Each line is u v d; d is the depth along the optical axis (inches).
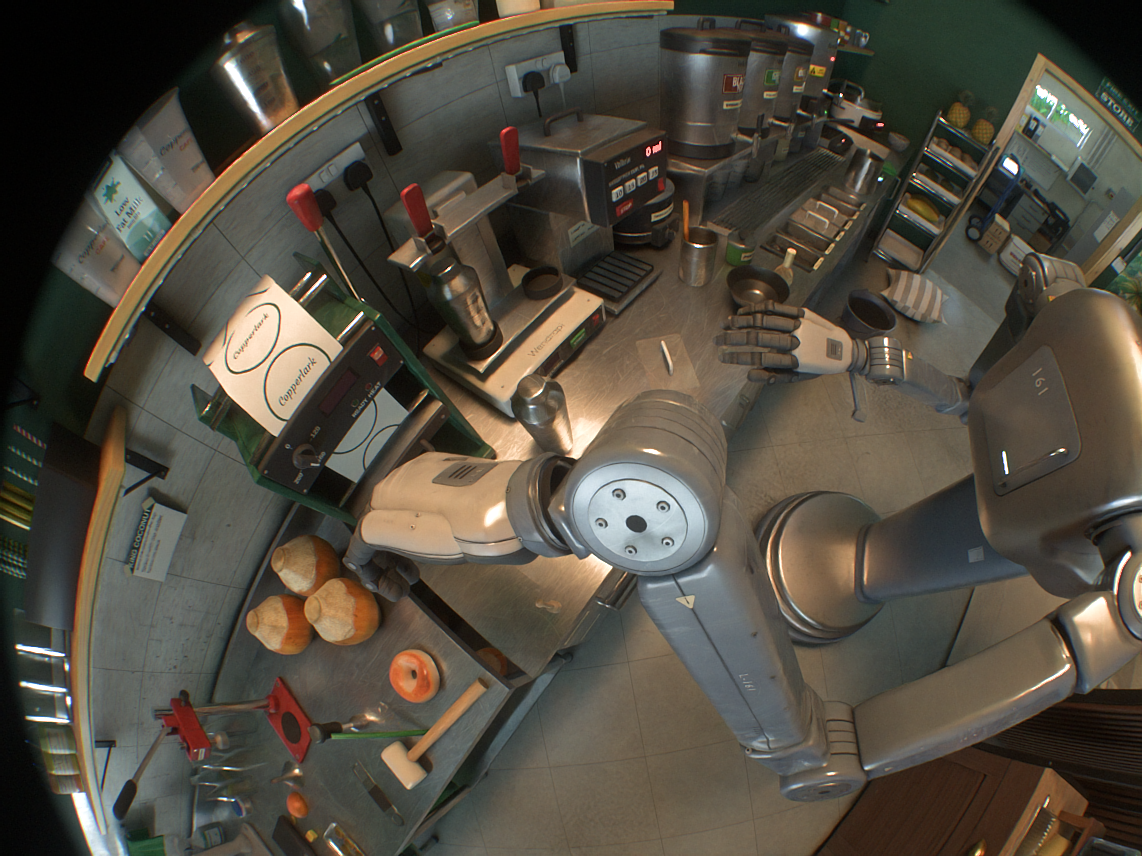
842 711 16.02
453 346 27.47
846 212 38.34
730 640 9.16
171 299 7.89
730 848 50.85
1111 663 7.24
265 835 21.23
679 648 9.85
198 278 9.03
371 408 16.77
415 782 22.80
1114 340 7.00
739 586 8.10
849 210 37.76
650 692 57.67
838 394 69.54
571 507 7.36
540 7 8.41
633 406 7.88
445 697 26.33
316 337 11.92
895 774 46.18
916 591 36.94
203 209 4.29
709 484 6.62
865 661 57.85
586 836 51.81
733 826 51.90
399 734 23.95
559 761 55.06
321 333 12.02
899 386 24.80
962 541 28.81
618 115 27.16
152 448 11.06
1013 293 15.64
